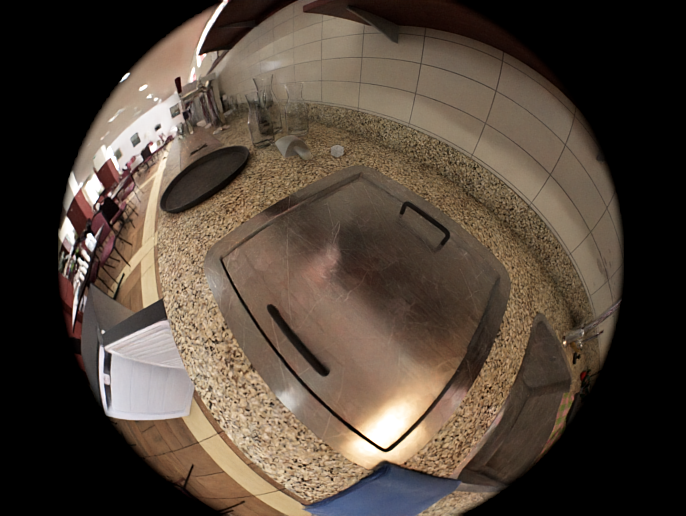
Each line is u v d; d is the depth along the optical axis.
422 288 0.249
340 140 0.492
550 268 0.241
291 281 0.242
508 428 0.169
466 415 0.131
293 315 0.217
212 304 0.211
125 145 2.396
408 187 0.362
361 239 0.293
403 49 0.202
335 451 0.119
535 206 0.235
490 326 0.198
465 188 0.380
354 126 0.514
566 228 0.165
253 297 0.227
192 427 0.506
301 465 0.102
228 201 0.327
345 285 0.242
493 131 0.226
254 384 0.161
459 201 0.353
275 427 0.133
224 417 0.127
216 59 0.627
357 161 0.413
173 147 0.753
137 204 1.892
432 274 0.262
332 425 0.139
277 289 0.235
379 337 0.205
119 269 1.096
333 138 0.502
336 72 0.383
